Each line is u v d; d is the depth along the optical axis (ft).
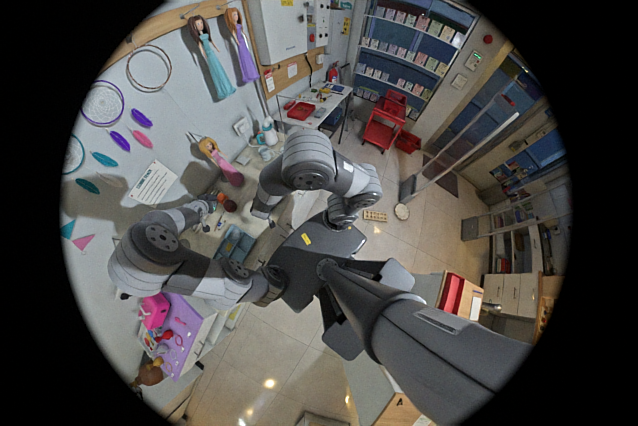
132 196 1.071
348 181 0.790
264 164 2.699
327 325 0.697
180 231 0.716
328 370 3.221
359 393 1.626
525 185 3.352
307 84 3.595
